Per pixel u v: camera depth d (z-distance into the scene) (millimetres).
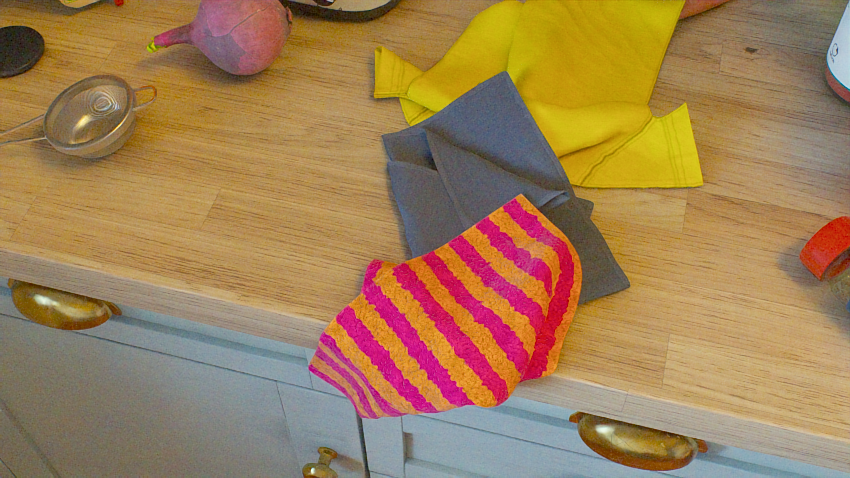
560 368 631
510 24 801
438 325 624
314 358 682
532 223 672
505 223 675
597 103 725
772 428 608
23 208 713
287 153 742
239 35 740
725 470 751
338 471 961
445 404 611
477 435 816
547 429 774
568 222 694
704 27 820
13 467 1248
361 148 744
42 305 790
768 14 829
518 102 719
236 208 711
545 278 632
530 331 617
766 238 690
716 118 758
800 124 754
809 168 727
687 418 625
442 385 612
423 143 737
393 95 765
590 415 729
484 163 713
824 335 643
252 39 743
